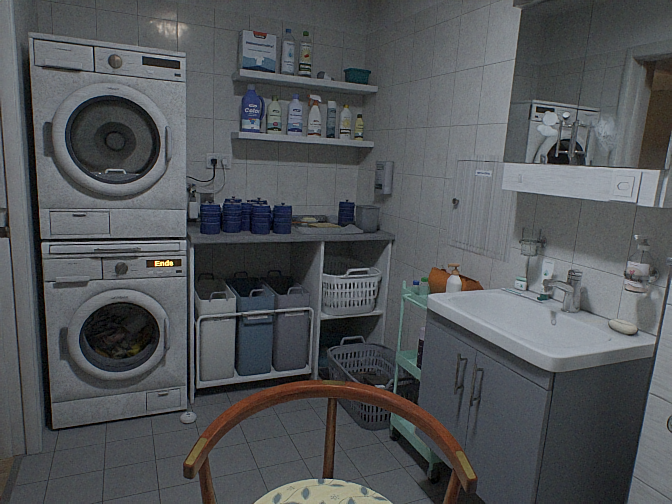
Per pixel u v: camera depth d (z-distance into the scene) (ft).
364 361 9.494
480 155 7.050
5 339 6.439
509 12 6.466
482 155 7.011
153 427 7.634
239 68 8.977
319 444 7.439
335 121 9.820
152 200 7.233
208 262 9.813
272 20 9.370
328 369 9.875
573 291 5.353
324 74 9.465
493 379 4.802
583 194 4.882
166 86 7.001
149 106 6.824
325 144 9.940
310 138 9.374
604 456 4.713
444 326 5.517
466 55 7.287
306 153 10.181
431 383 5.783
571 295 5.367
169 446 7.173
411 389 7.915
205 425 7.772
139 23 8.486
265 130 9.740
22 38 6.557
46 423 7.574
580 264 5.564
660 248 4.731
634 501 4.423
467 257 7.391
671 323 4.081
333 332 11.023
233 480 6.514
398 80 9.076
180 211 7.432
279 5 9.367
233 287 9.817
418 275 8.635
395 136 9.229
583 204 5.507
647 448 4.299
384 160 9.639
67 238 6.891
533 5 5.425
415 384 7.880
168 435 7.445
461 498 6.422
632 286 4.681
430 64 8.133
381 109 9.694
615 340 4.591
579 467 4.587
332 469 4.336
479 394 4.999
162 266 7.467
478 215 7.127
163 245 7.382
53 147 6.509
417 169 8.574
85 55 6.518
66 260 6.922
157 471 6.606
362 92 9.897
